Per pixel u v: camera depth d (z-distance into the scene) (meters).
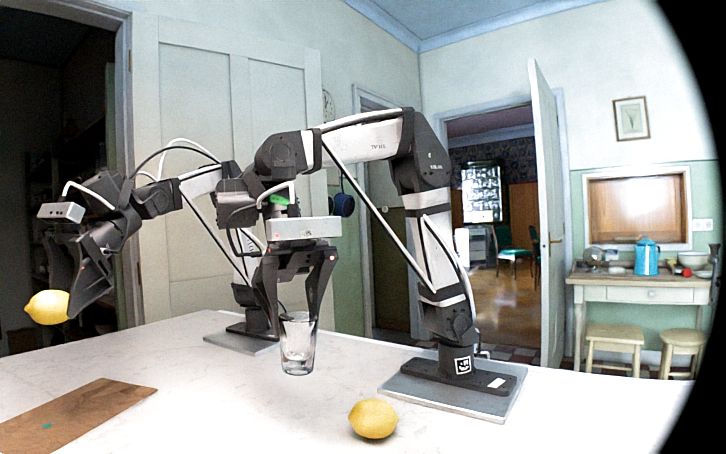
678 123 2.159
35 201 3.033
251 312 0.956
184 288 1.485
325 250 0.466
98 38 2.644
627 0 2.276
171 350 0.907
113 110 1.591
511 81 2.948
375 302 3.986
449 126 7.590
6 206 3.004
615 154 2.479
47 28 2.636
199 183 0.787
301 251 0.455
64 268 0.574
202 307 1.525
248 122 1.652
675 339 1.693
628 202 2.581
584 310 2.598
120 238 0.612
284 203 0.513
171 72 1.475
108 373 0.762
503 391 0.552
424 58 3.457
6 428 0.512
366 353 0.824
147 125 1.411
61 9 1.292
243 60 1.640
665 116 2.219
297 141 0.517
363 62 2.731
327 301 1.885
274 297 0.470
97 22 1.428
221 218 0.494
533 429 0.471
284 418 0.563
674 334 1.765
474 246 7.321
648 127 2.305
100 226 0.593
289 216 0.428
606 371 2.383
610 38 2.414
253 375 0.736
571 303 2.725
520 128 7.735
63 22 2.594
